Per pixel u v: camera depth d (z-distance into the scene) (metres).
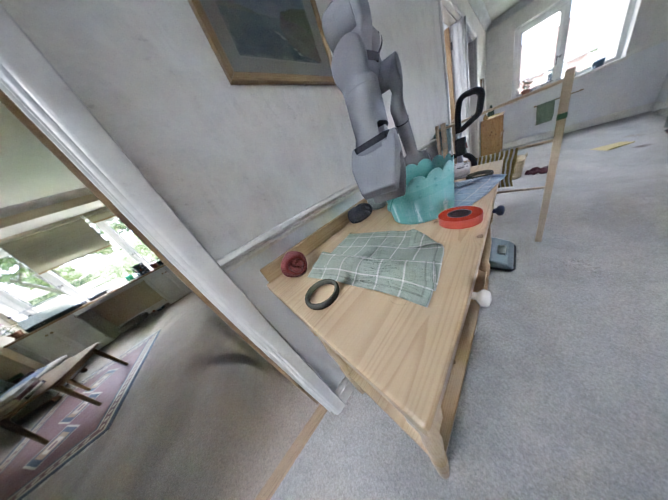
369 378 0.163
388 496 0.490
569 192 1.397
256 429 0.786
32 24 0.209
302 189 0.527
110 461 0.905
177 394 1.155
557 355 0.607
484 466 0.471
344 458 0.596
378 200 0.327
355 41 0.226
